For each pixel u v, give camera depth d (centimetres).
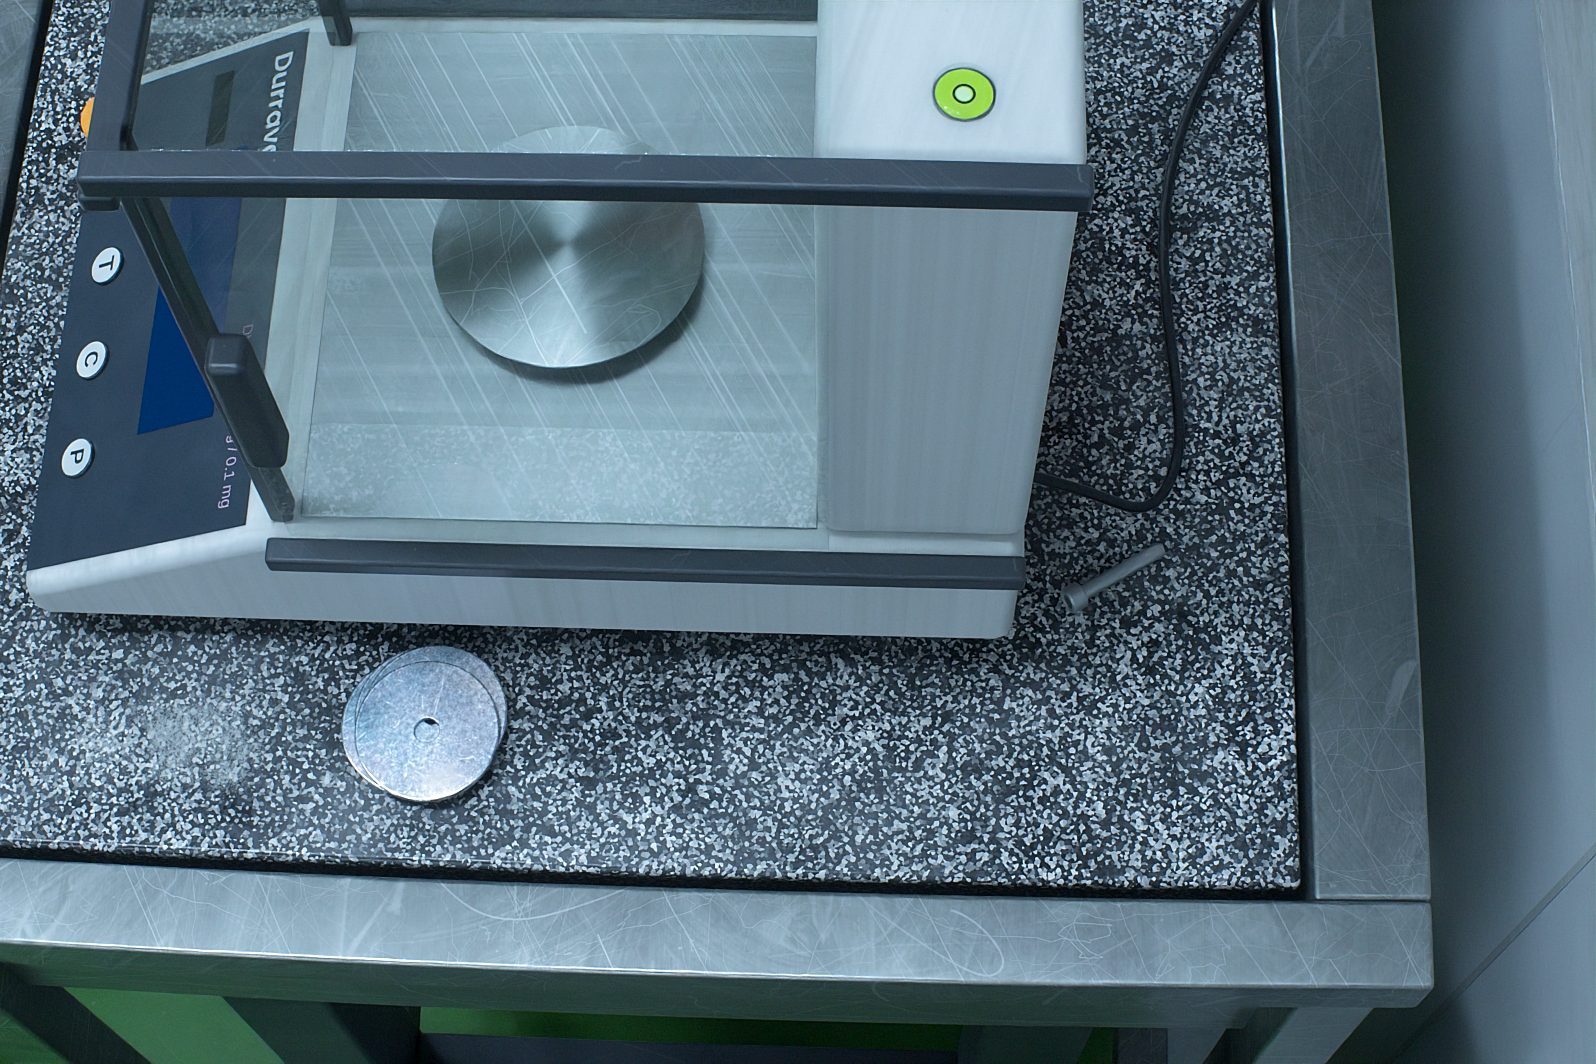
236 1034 173.3
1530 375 100.7
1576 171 77.3
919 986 88.4
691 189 62.3
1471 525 110.4
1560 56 79.1
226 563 86.9
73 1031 112.3
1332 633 92.5
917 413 76.6
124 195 63.2
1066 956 88.2
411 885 89.7
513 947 88.8
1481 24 109.2
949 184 62.0
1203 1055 170.4
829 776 90.9
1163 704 91.6
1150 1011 101.4
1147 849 89.6
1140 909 88.8
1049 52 64.8
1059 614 93.0
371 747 90.6
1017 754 91.0
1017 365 73.5
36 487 95.8
